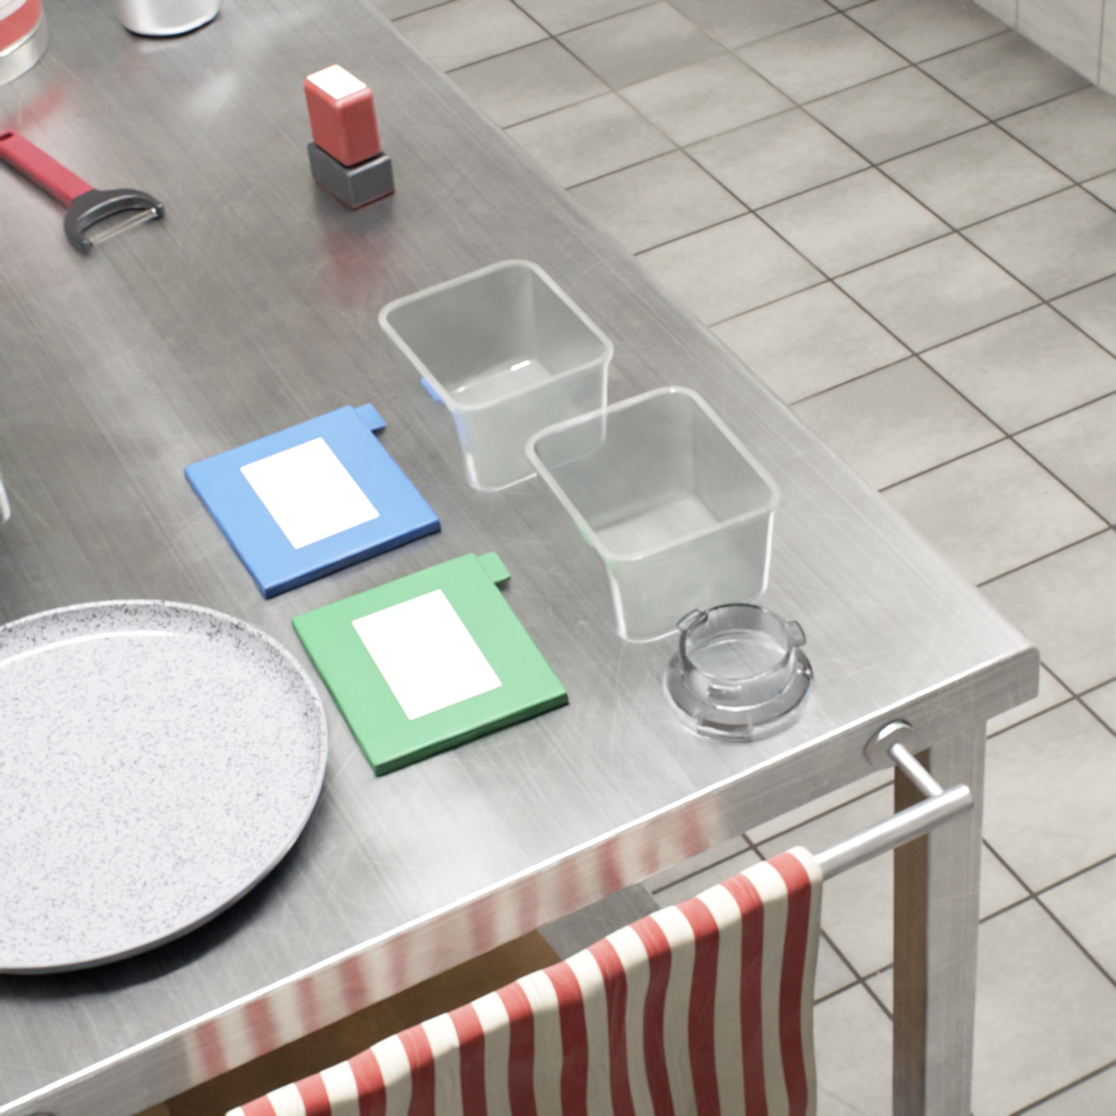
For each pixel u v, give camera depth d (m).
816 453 1.467
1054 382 2.954
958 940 1.494
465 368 1.564
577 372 1.550
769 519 1.424
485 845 1.246
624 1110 1.253
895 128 3.431
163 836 1.263
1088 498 2.784
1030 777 2.462
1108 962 2.275
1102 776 2.454
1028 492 2.802
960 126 3.420
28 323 1.648
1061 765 2.471
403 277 1.651
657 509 1.439
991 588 2.683
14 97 1.889
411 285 1.642
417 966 1.228
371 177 1.714
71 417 1.561
